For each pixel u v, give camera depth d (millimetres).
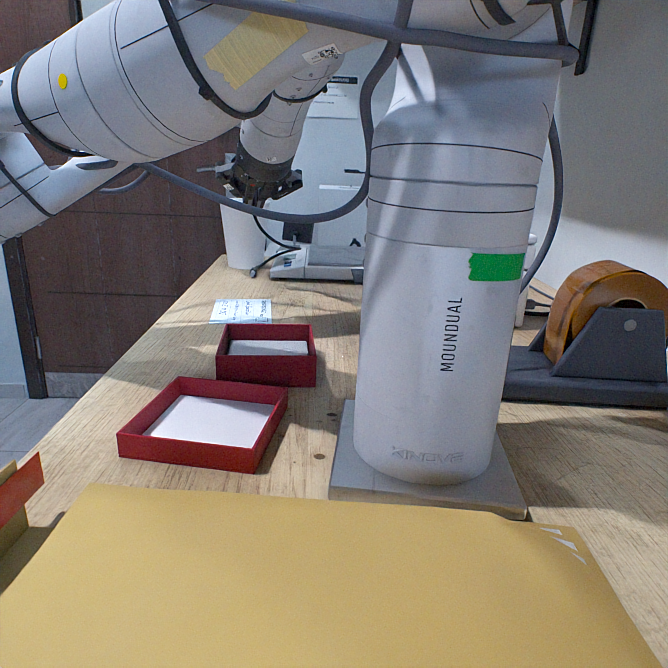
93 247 2041
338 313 647
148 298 2119
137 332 2169
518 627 170
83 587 178
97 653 155
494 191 239
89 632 162
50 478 302
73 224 2008
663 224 585
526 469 332
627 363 419
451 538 209
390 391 284
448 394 273
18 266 2045
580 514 291
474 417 283
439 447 285
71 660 153
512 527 224
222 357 419
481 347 267
